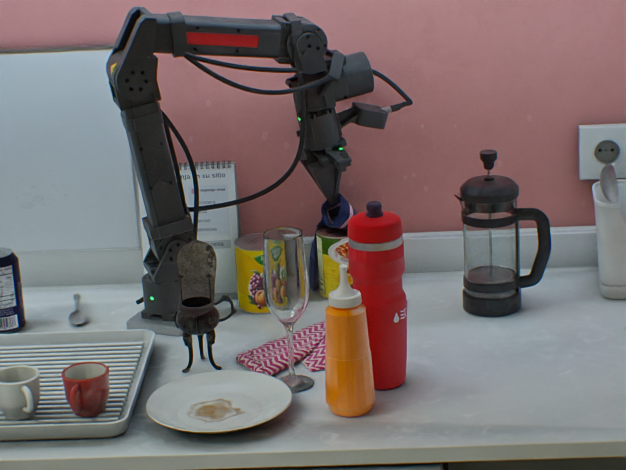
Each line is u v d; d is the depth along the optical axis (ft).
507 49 8.742
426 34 8.735
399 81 8.819
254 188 9.035
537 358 8.000
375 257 7.536
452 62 8.775
